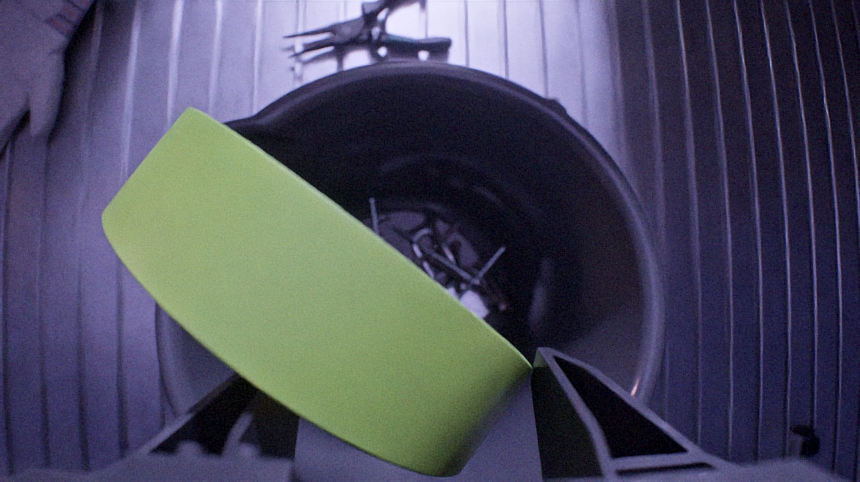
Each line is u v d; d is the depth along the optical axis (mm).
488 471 362
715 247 582
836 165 612
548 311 441
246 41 538
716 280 579
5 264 498
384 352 89
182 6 534
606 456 77
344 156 394
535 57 573
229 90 533
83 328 510
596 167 317
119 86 520
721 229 584
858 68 630
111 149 515
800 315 590
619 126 587
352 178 447
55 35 478
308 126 321
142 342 505
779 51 614
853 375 594
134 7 527
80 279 508
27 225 499
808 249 597
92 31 520
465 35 576
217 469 56
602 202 330
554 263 424
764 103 604
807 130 610
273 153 331
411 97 327
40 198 502
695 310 581
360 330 87
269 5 544
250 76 536
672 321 569
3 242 495
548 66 574
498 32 570
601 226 344
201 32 534
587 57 580
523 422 394
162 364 277
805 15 625
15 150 502
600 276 362
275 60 540
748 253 586
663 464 85
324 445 382
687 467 86
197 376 293
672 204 579
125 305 505
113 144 515
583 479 83
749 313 581
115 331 502
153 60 526
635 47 588
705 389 568
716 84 600
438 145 401
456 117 351
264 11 543
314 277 85
